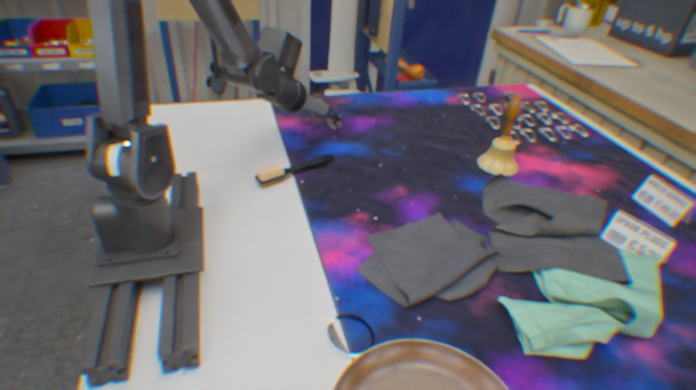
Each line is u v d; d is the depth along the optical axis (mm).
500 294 622
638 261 677
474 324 576
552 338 538
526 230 724
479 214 774
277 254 665
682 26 1388
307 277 629
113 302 533
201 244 606
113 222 549
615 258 670
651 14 1475
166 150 522
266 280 620
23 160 2393
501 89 1276
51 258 1809
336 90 2067
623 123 1181
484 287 631
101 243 565
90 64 2155
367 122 1050
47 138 2365
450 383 499
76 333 1526
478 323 578
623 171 925
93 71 2667
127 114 483
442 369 511
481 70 3318
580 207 789
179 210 665
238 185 808
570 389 507
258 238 692
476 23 3112
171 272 561
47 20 2246
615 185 878
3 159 2155
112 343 479
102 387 480
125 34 447
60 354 1457
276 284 615
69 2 2433
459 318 583
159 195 537
